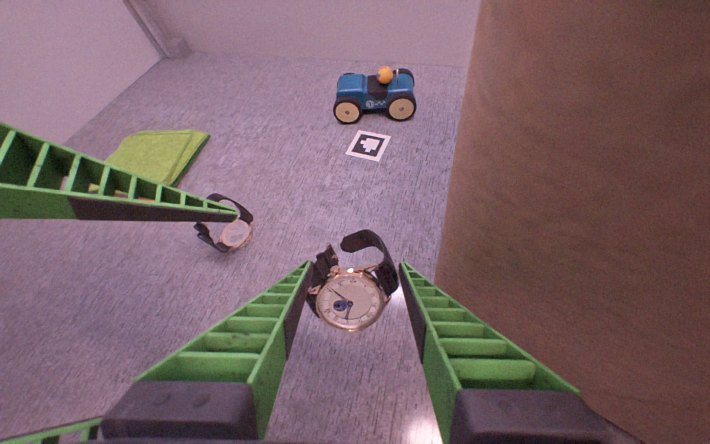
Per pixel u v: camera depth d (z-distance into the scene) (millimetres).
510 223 98
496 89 73
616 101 50
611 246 77
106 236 441
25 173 137
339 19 556
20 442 87
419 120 491
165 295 373
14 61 506
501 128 77
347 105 475
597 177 63
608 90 50
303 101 565
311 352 312
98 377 328
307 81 601
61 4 548
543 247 96
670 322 89
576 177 67
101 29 615
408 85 468
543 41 55
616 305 98
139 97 656
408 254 360
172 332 345
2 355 358
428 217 385
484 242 121
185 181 485
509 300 154
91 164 142
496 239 112
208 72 677
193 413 75
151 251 415
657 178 56
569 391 85
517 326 181
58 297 393
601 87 51
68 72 578
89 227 456
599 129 56
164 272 392
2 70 495
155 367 91
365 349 307
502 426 73
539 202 81
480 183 99
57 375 335
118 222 454
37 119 550
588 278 95
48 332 366
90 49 604
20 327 376
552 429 72
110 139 581
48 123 566
